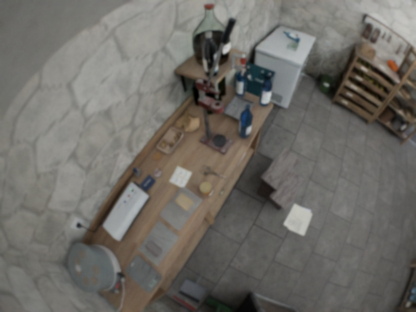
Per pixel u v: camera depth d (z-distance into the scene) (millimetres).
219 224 1865
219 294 1485
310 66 2895
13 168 336
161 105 1217
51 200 594
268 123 2494
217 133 1334
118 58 702
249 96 1538
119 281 774
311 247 1710
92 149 800
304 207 1939
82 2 267
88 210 896
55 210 632
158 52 928
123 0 481
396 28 1304
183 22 948
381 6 1219
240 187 2065
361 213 1853
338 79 2742
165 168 1218
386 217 1780
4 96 197
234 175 1951
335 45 2270
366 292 1306
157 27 798
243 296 1473
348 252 1629
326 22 2037
